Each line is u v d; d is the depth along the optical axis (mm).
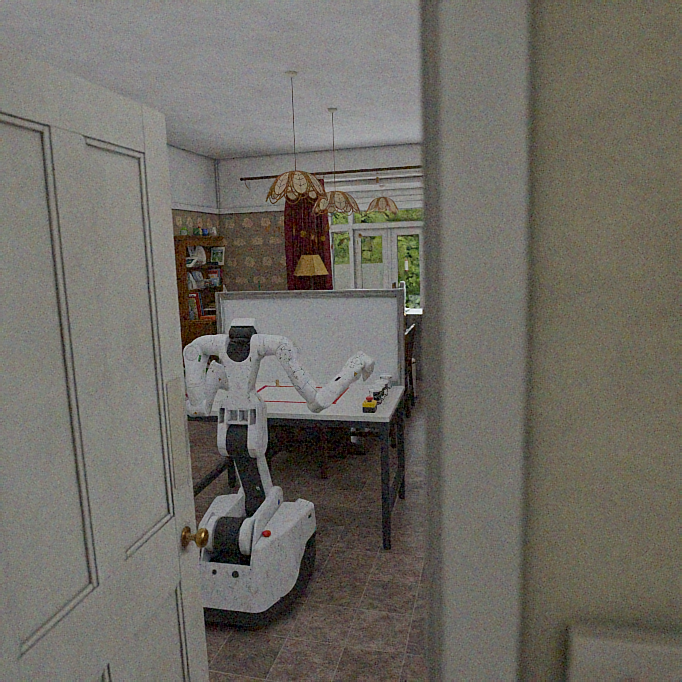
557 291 413
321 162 7386
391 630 2454
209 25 3204
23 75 949
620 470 421
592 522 432
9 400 939
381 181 7501
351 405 3237
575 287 409
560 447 429
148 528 1356
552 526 440
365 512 3586
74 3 2845
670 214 387
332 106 5125
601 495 427
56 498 1047
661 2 368
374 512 3581
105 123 1173
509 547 436
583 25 382
